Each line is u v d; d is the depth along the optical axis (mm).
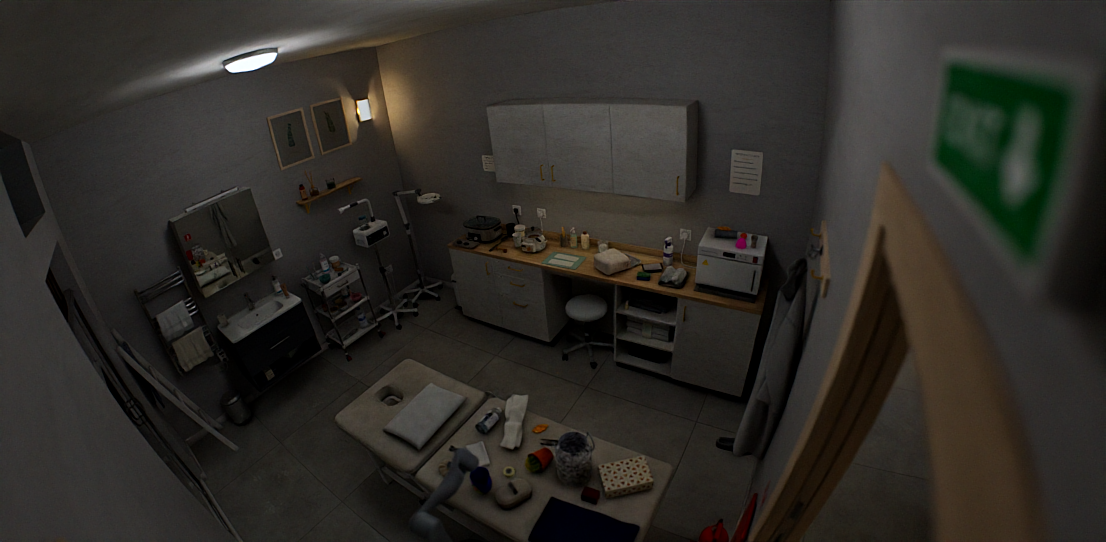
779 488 1082
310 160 3574
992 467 167
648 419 2909
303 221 3634
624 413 2994
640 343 3149
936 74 395
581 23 2720
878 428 2369
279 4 1068
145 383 2376
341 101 3685
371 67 3895
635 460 1871
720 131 2555
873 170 794
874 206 709
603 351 3648
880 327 706
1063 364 131
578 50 2831
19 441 347
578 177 2951
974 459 193
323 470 2712
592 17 2657
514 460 2029
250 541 2142
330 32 2040
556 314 3700
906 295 478
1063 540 84
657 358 3240
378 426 2299
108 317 2247
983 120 213
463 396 2479
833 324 1042
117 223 2241
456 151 3912
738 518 2092
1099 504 70
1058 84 113
